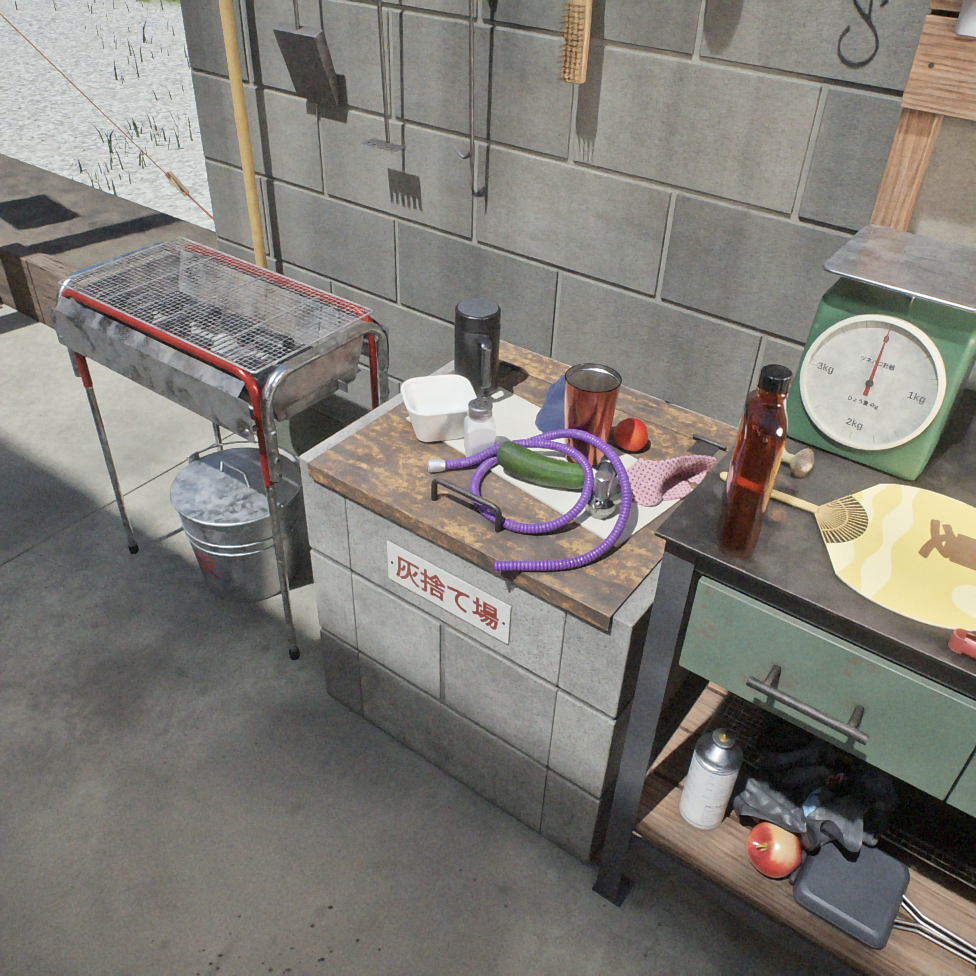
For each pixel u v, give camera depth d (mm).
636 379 1659
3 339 2957
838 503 1068
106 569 2092
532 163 1568
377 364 1713
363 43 1659
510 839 1575
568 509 1349
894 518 1043
